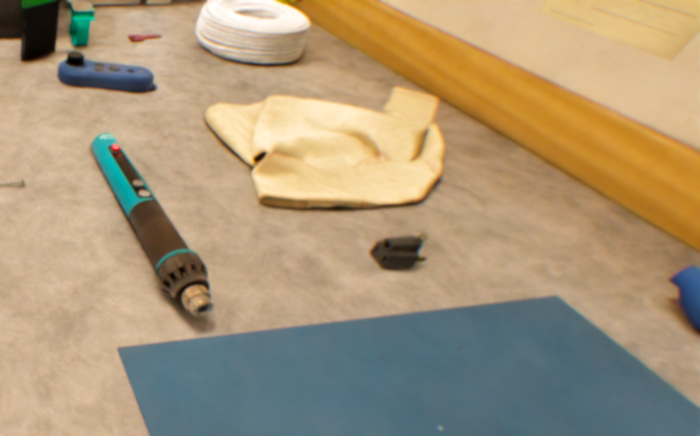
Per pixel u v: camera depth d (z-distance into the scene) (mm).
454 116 675
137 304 416
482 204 530
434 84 718
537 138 601
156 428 333
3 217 494
